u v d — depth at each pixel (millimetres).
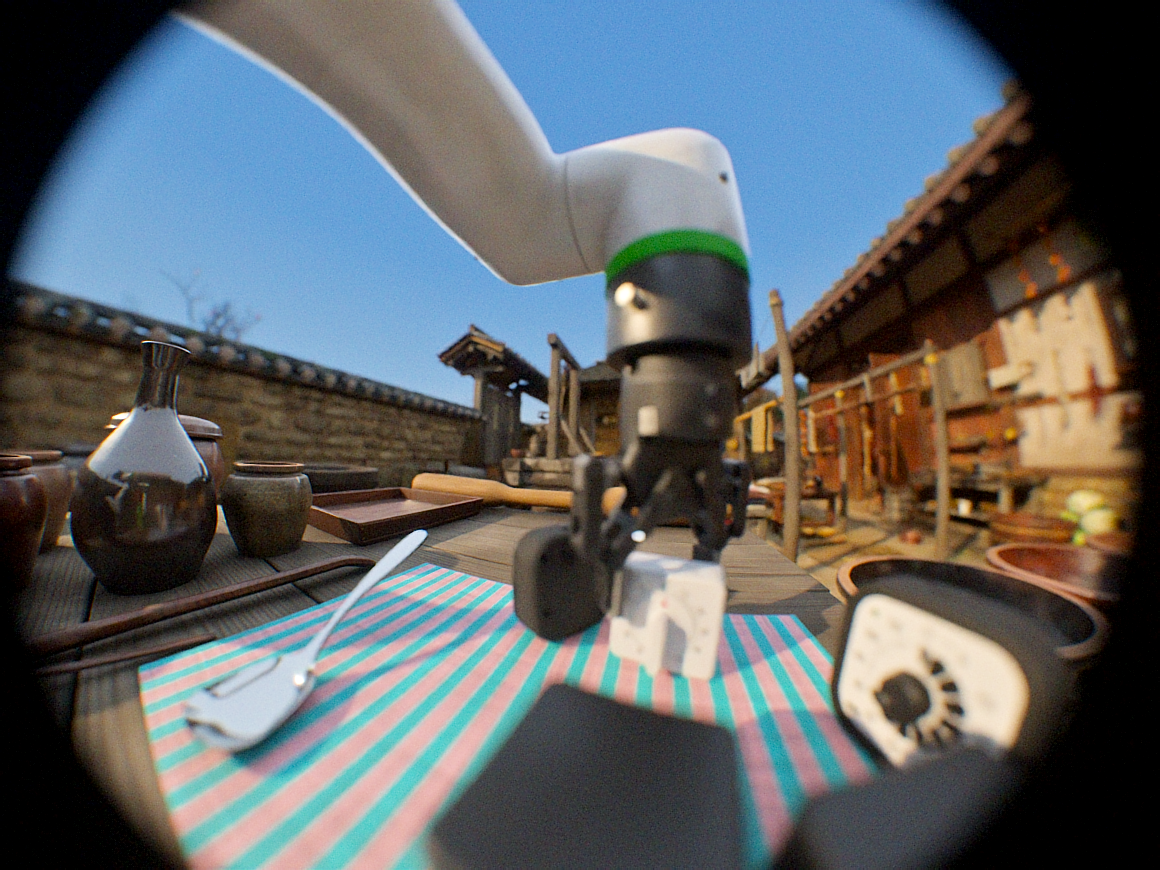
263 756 55
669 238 126
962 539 1226
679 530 501
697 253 123
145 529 109
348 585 225
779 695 106
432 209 145
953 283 1544
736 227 127
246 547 225
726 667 138
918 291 2052
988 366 1327
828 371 4351
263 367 1710
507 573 304
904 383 2337
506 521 566
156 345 131
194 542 149
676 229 124
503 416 5926
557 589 180
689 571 152
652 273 133
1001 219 872
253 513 226
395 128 88
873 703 66
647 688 129
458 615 204
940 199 945
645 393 149
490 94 92
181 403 1173
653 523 148
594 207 156
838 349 3913
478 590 253
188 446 161
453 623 191
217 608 132
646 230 133
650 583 155
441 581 264
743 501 178
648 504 148
